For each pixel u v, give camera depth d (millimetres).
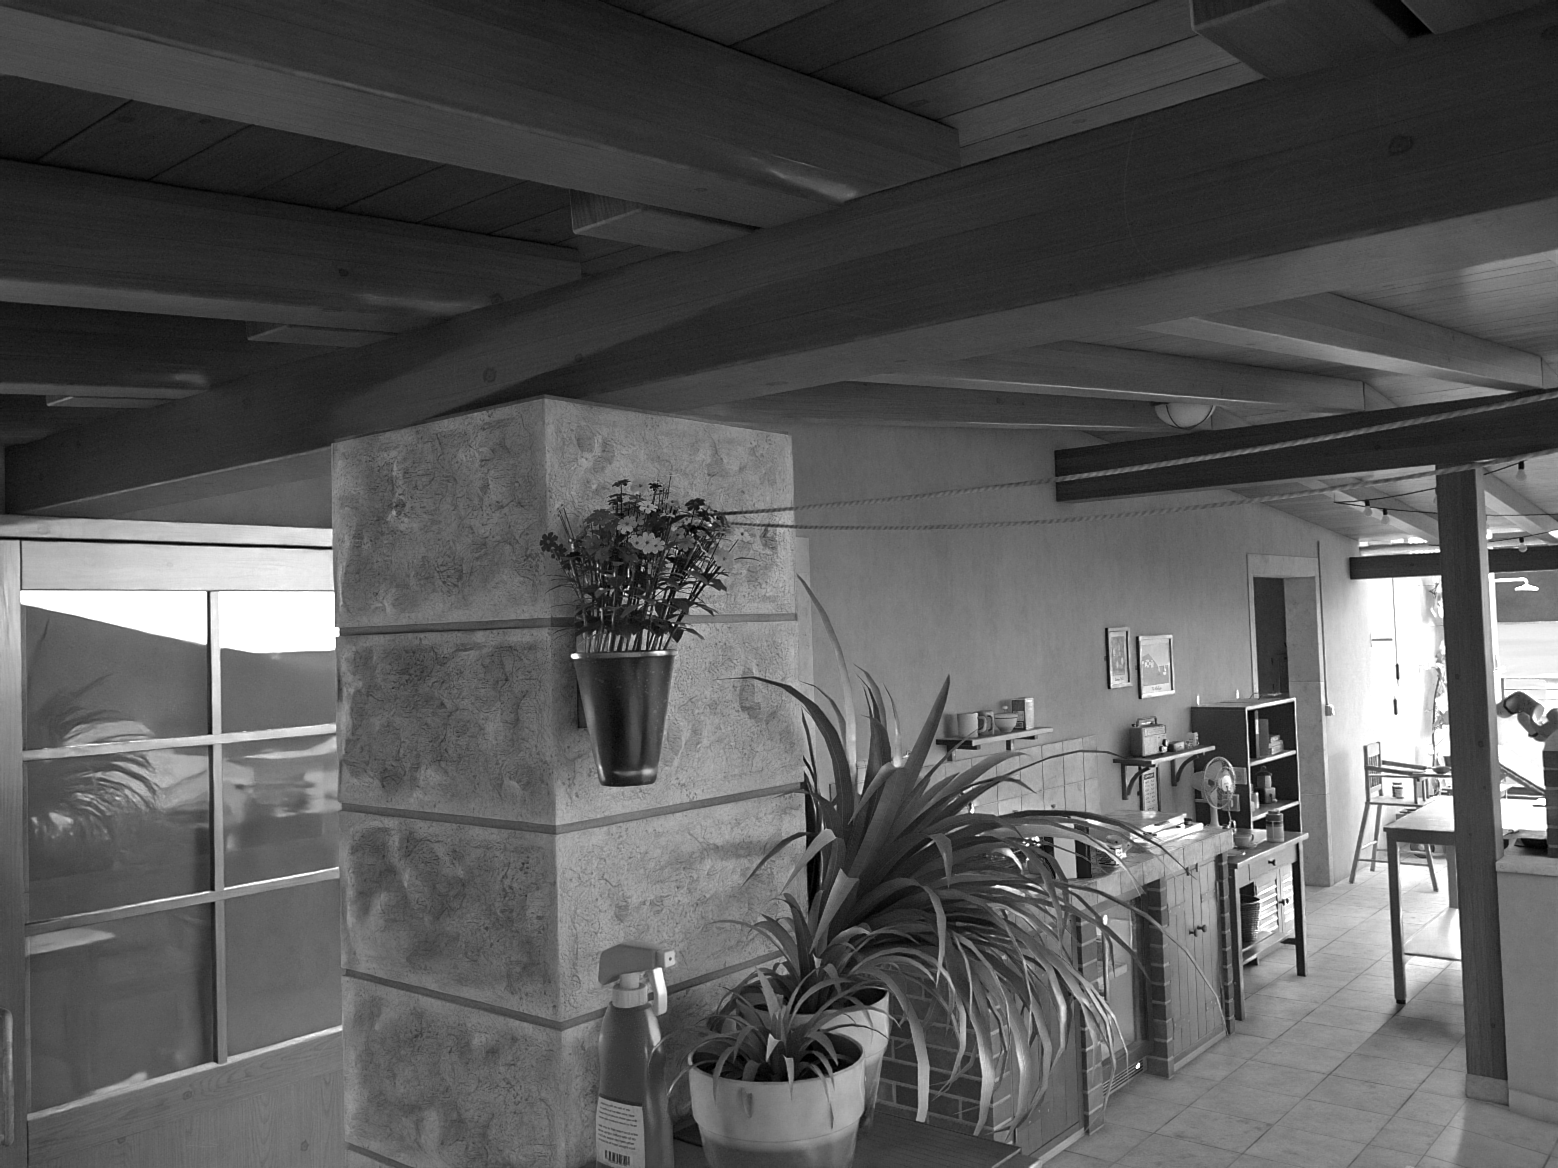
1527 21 897
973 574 5435
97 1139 2619
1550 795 4903
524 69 966
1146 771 6347
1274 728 7604
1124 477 5818
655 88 1073
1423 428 5036
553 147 1010
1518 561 8808
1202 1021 5550
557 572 1478
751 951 1700
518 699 1501
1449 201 927
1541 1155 4460
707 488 1677
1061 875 2227
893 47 1188
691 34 1112
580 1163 1460
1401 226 948
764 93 1183
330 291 1537
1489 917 4887
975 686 5403
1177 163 1055
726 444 1709
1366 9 872
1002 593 5612
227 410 2030
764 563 1737
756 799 1722
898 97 1326
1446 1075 5168
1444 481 4997
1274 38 911
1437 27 918
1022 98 1363
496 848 1521
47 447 2462
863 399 3647
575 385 1516
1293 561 8529
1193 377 3875
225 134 1260
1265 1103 4936
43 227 1294
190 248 1409
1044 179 1131
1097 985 4780
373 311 1581
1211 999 5631
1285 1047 5565
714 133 1127
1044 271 1130
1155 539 6874
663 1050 1396
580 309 1511
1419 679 10849
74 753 2629
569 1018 1459
